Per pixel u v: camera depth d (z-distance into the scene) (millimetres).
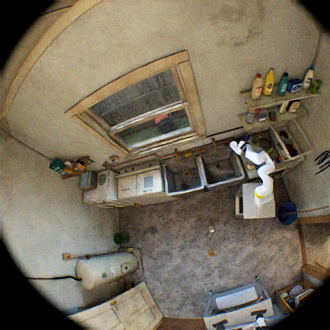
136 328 876
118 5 404
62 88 737
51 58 513
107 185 1829
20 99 619
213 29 600
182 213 2341
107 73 760
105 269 1343
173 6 466
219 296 1335
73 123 1066
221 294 1354
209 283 1635
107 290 1482
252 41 653
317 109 900
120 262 1682
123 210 2709
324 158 906
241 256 1711
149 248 2196
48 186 1347
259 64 813
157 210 2502
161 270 1945
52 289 671
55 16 244
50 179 1408
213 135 1592
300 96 850
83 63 644
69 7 258
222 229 2015
